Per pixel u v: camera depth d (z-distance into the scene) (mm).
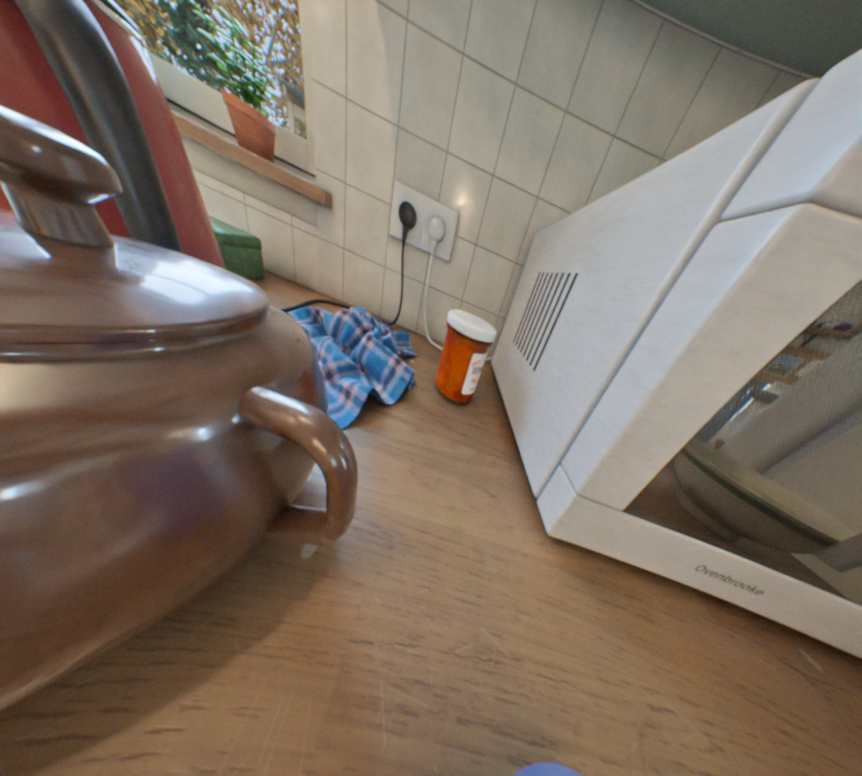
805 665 185
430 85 357
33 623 52
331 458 72
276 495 89
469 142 380
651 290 132
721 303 98
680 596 188
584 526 163
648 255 140
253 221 453
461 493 191
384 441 208
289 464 92
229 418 69
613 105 353
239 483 74
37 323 50
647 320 132
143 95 186
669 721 124
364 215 433
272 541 121
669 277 124
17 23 148
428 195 413
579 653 130
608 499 150
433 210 412
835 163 82
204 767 75
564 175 388
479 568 147
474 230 430
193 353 68
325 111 379
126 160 147
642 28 325
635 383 127
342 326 315
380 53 348
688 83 342
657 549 167
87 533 52
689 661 151
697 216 117
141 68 186
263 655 93
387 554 135
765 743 135
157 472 58
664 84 343
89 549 53
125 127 144
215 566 77
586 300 192
